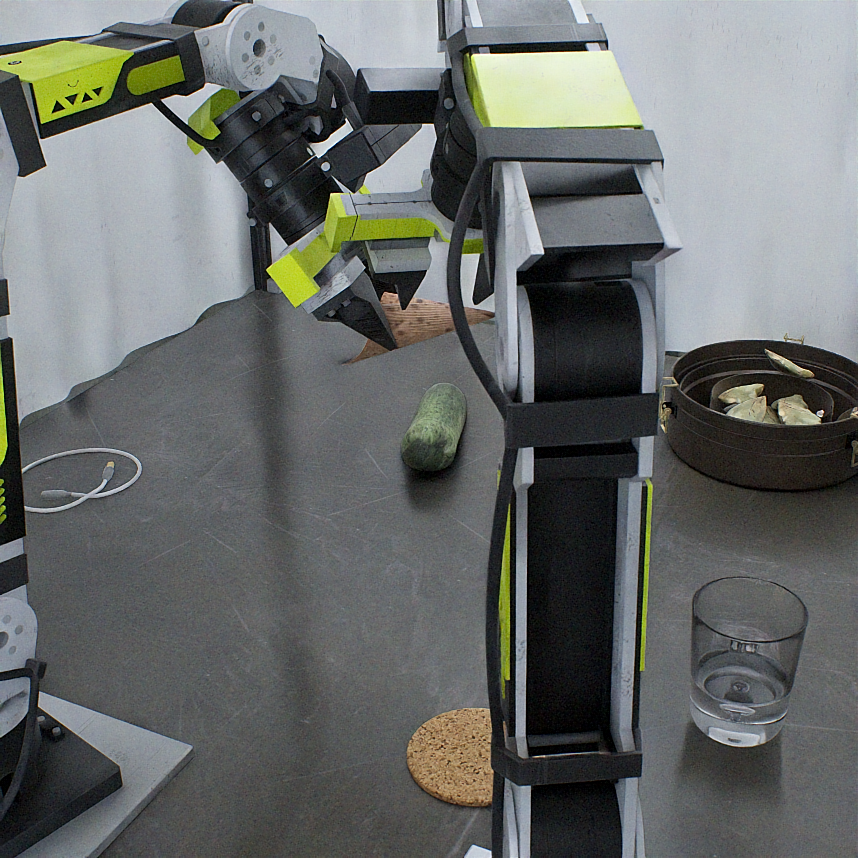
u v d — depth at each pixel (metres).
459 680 1.002
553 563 0.630
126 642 1.052
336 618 1.079
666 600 1.096
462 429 1.388
